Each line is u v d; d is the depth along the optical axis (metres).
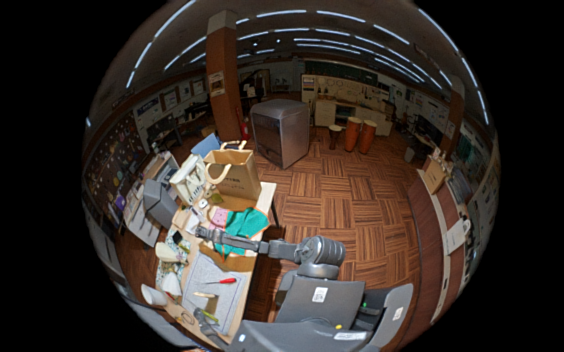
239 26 1.535
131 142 1.904
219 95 2.072
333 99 3.090
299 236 1.357
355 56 5.373
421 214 1.047
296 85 8.608
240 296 0.382
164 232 1.126
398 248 0.993
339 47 4.216
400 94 3.638
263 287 0.886
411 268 0.663
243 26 1.613
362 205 1.599
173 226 0.638
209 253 0.559
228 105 2.236
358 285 0.158
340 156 2.423
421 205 1.098
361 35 1.793
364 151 2.410
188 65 3.308
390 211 1.448
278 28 2.252
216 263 0.516
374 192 1.743
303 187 1.895
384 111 2.707
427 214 0.903
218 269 0.489
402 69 3.391
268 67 7.619
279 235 1.371
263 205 0.850
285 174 2.100
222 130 2.672
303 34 2.937
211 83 1.856
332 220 1.483
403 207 1.444
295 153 2.160
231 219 0.758
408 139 3.311
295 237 1.349
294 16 1.341
